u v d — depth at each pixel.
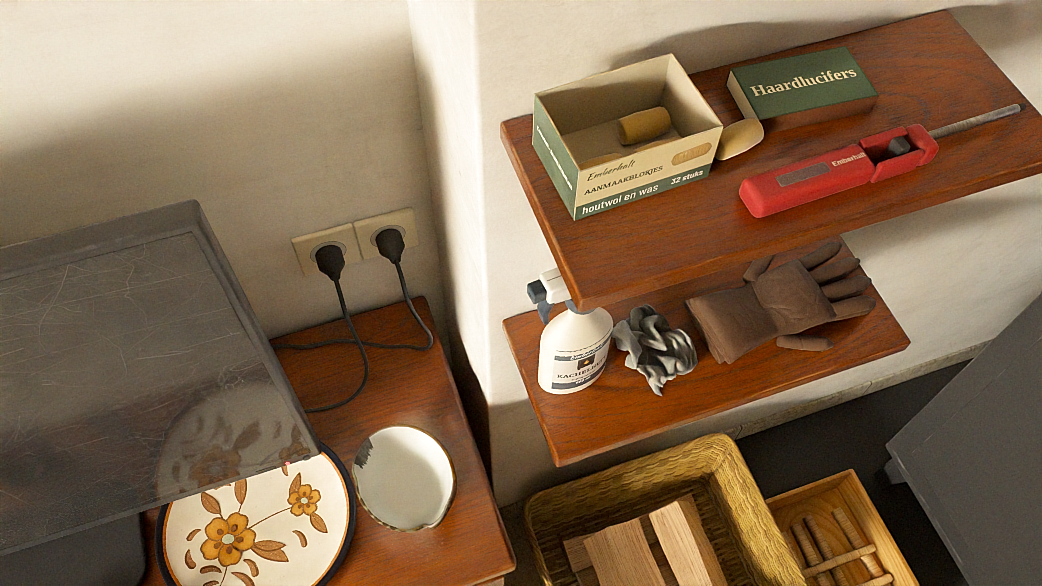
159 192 0.991
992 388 1.292
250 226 1.093
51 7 0.762
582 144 0.709
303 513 1.137
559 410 0.952
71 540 1.109
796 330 0.977
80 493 0.985
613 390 0.966
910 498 1.724
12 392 0.782
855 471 1.751
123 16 0.793
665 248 0.657
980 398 1.324
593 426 0.943
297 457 1.106
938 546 1.674
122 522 1.122
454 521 1.147
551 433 0.938
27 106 0.837
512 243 0.889
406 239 1.216
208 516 1.133
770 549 1.523
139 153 0.933
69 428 0.864
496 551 1.127
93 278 0.693
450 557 1.122
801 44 0.781
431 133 0.992
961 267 1.412
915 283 1.400
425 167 1.115
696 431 1.663
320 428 1.213
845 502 1.708
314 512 1.137
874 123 0.729
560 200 0.680
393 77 0.968
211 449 1.006
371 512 1.092
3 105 0.827
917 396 1.843
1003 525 1.357
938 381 1.862
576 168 0.622
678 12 0.692
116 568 1.091
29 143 0.873
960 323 1.672
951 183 0.695
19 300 0.684
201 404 0.913
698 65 0.755
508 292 0.970
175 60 0.851
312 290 1.255
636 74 0.687
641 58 0.722
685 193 0.685
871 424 1.807
